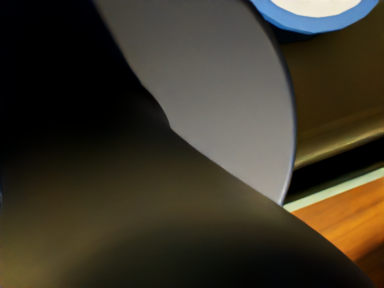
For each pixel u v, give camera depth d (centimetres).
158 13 14.3
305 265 8.2
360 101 33.3
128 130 11.8
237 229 8.5
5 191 12.5
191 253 8.1
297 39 32.2
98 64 14.4
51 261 8.7
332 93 33.0
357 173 28.6
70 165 10.9
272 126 15.2
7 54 14.0
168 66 14.6
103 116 12.5
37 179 11.2
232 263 8.0
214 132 15.0
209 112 14.9
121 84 14.2
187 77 14.7
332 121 33.0
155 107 14.5
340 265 8.6
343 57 33.2
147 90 14.6
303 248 8.5
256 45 14.7
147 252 8.2
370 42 33.6
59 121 12.8
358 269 8.9
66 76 14.2
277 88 15.0
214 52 14.6
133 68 14.5
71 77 14.2
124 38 14.3
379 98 33.6
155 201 9.0
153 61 14.5
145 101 14.2
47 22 14.0
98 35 14.2
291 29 30.5
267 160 15.4
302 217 39.6
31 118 13.6
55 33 14.1
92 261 8.3
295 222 9.1
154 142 11.3
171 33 14.4
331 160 32.3
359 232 40.3
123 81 14.3
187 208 8.8
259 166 15.4
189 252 8.1
